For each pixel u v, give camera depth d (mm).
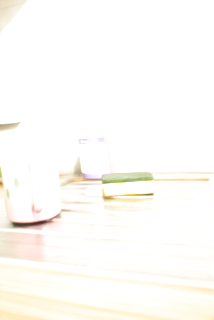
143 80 669
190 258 238
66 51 731
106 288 194
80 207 431
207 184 533
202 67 619
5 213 428
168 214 361
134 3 656
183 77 636
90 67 712
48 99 766
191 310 164
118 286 196
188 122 643
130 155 701
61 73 743
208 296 177
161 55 647
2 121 793
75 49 721
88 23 701
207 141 633
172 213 361
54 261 234
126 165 707
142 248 265
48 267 230
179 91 642
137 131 688
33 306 180
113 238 295
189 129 644
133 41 667
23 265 239
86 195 503
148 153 684
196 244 265
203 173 624
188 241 269
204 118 629
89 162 652
